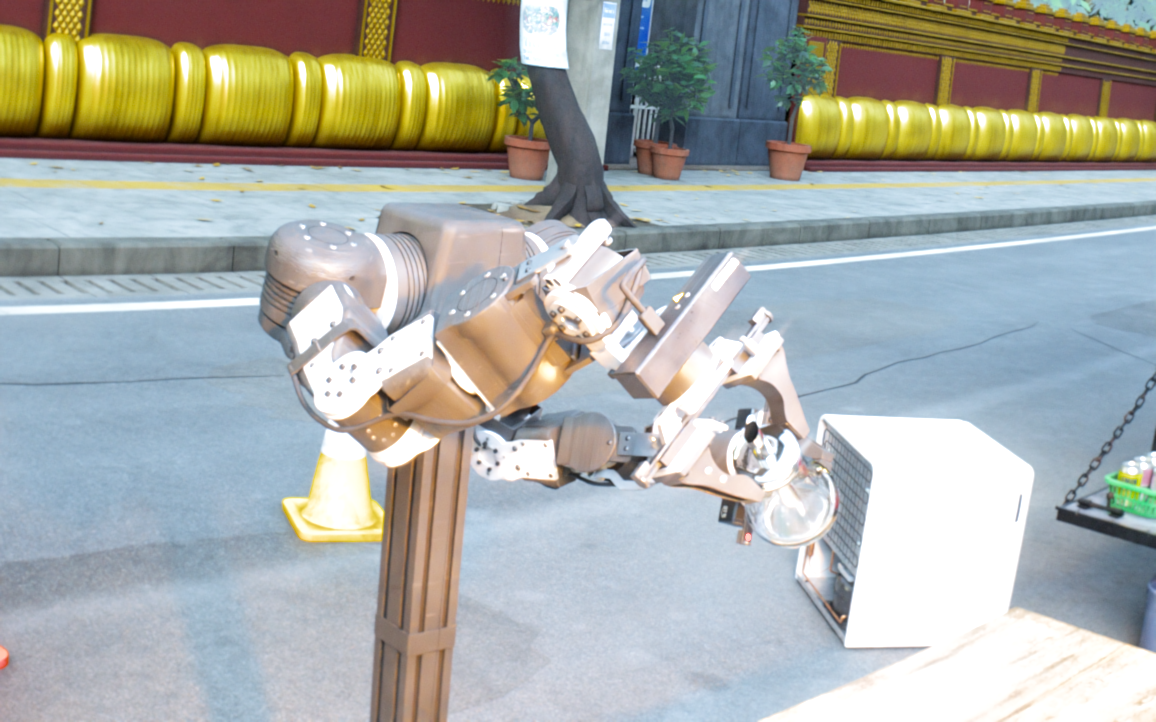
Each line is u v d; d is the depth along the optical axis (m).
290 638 2.972
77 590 2.992
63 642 2.714
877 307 8.299
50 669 2.579
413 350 1.052
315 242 1.249
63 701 2.460
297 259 1.230
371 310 1.304
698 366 1.029
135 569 3.185
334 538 3.616
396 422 1.077
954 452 3.445
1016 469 3.367
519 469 1.512
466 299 1.055
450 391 1.043
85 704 2.470
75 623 2.819
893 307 8.354
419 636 1.366
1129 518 3.392
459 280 1.329
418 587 1.363
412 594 1.358
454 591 1.397
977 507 3.341
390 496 1.392
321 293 1.207
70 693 2.500
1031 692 1.544
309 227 1.278
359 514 3.702
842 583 3.456
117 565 3.185
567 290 1.015
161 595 3.067
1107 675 1.599
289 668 2.820
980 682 1.569
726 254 1.023
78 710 2.439
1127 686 1.565
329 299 1.190
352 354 1.095
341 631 3.057
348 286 1.230
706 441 1.015
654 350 0.967
